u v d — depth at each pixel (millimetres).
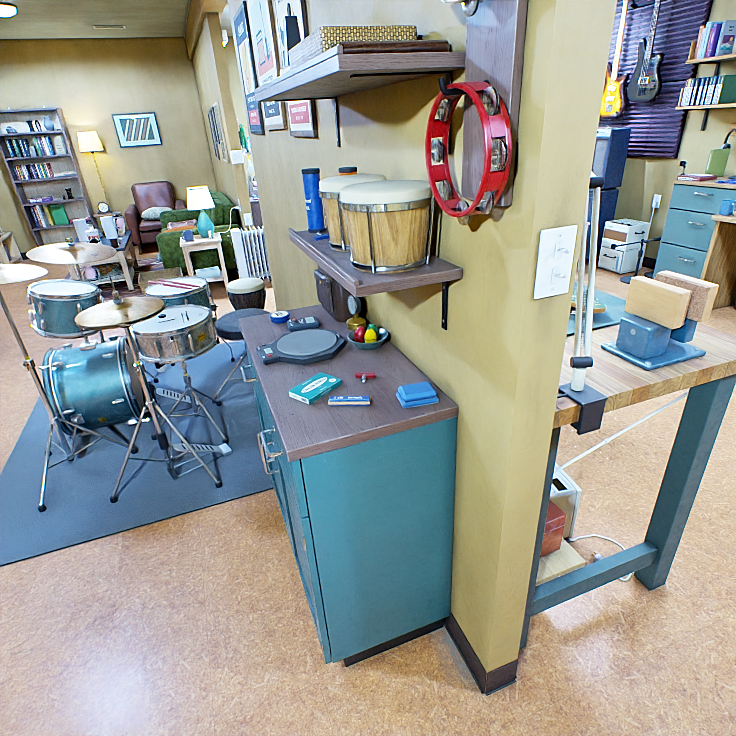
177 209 6486
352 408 1130
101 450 2503
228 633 1556
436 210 1017
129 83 6363
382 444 1085
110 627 1600
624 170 4744
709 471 2095
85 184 6664
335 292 1572
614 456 2223
